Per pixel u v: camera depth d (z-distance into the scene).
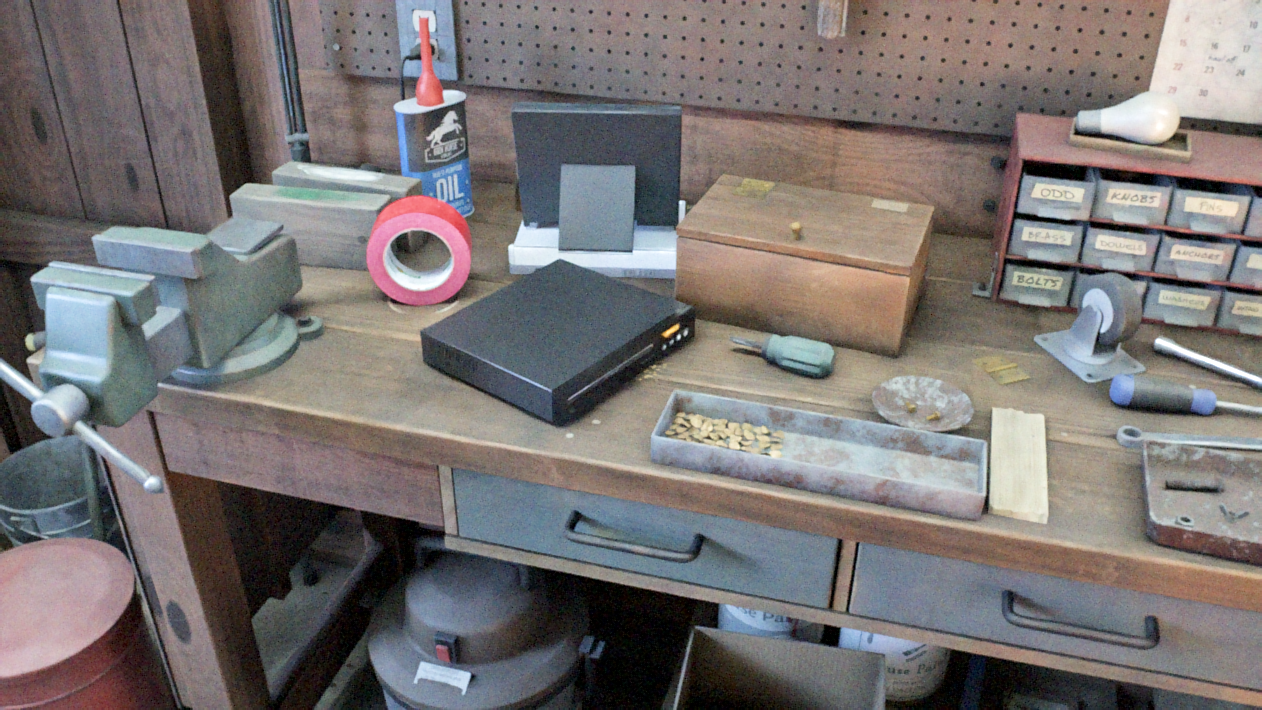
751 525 1.056
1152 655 1.001
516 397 1.079
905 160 1.417
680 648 1.987
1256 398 1.109
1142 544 0.914
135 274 0.965
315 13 1.674
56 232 1.994
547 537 1.140
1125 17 1.242
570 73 1.470
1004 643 1.047
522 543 1.155
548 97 1.513
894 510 0.954
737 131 1.462
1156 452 1.000
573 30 1.439
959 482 0.983
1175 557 0.899
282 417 1.099
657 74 1.437
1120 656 1.012
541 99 1.518
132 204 1.967
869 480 0.951
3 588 1.555
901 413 1.080
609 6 1.409
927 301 1.289
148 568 1.390
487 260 1.379
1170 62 1.250
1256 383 1.120
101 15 1.781
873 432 1.022
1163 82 1.263
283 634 2.010
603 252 1.328
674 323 1.160
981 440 0.994
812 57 1.369
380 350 1.187
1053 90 1.306
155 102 1.840
